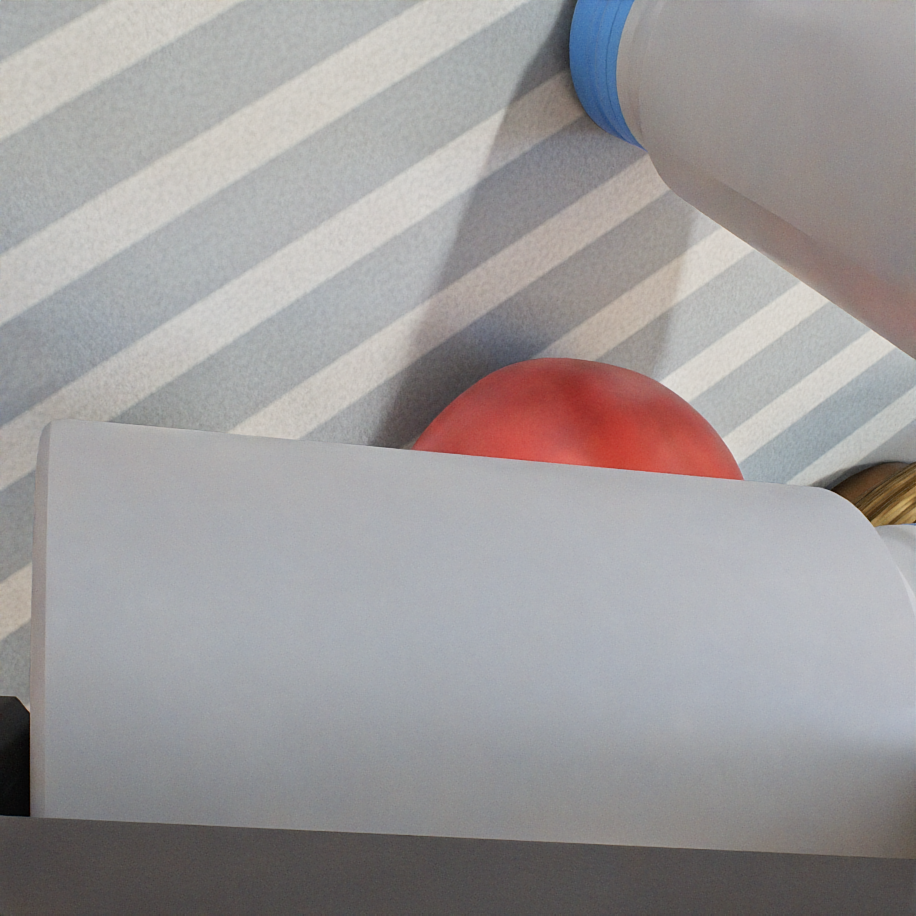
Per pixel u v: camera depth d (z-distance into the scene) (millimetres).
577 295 282
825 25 198
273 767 124
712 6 217
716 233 294
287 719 125
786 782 138
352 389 264
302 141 237
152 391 242
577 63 250
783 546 148
